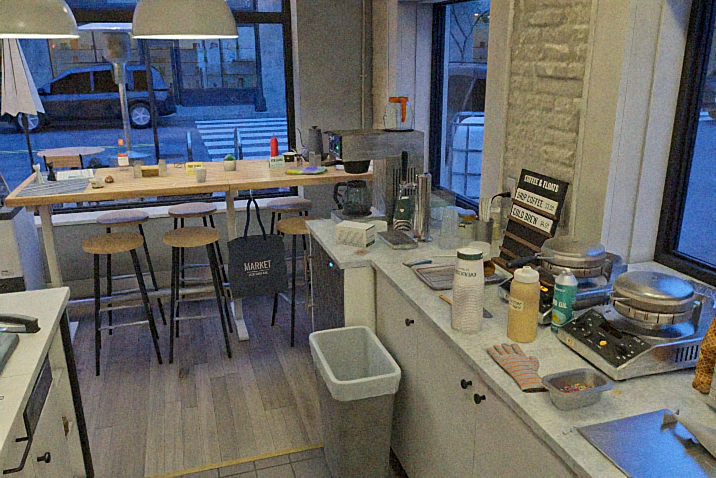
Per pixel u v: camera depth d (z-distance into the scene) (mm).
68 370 2310
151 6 3009
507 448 1611
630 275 1716
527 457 1515
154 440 2847
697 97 2184
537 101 2647
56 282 3621
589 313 1798
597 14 2201
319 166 3849
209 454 2743
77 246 4443
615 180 2246
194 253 4723
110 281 3876
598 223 2310
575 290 1814
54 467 1876
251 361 3572
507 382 1595
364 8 4549
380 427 2283
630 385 1575
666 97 2192
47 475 1784
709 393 1531
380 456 2332
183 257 4370
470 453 1839
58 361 2270
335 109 4728
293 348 3726
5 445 1375
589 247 1966
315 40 4529
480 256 1818
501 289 2110
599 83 2227
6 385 1604
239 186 3425
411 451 2365
